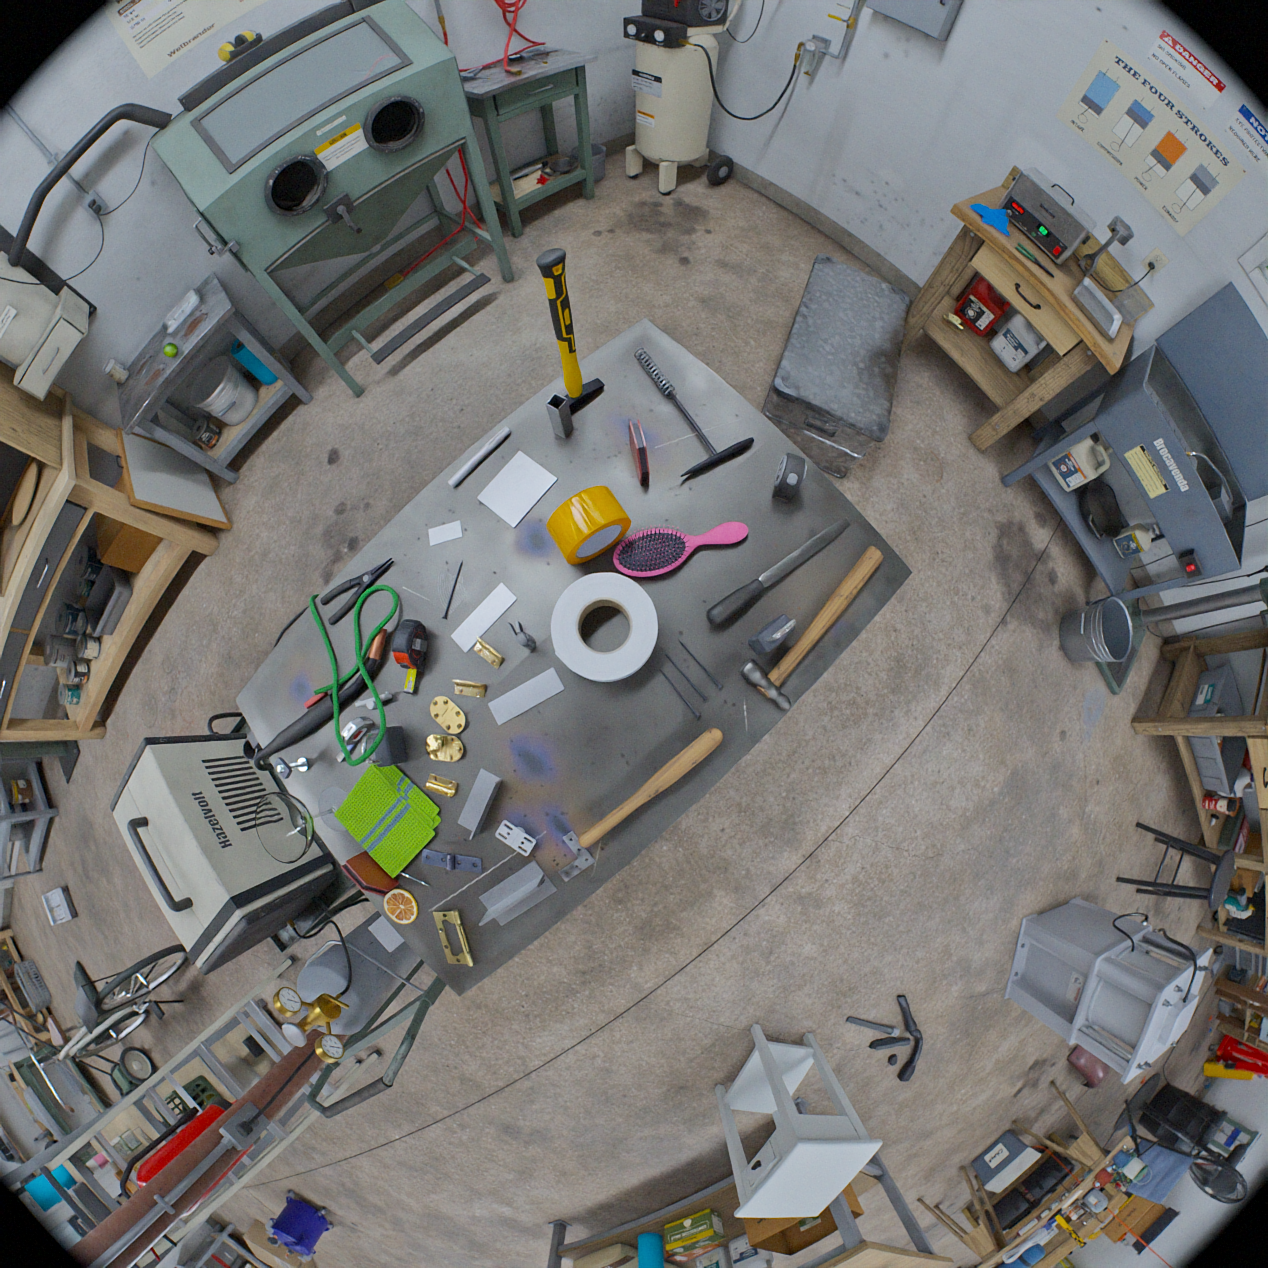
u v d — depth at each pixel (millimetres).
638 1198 1319
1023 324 1283
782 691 735
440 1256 1190
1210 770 1199
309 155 700
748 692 734
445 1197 1292
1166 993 632
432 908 693
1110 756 1553
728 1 770
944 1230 1164
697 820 1544
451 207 1686
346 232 1105
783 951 1487
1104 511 1484
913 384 1737
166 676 1587
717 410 788
